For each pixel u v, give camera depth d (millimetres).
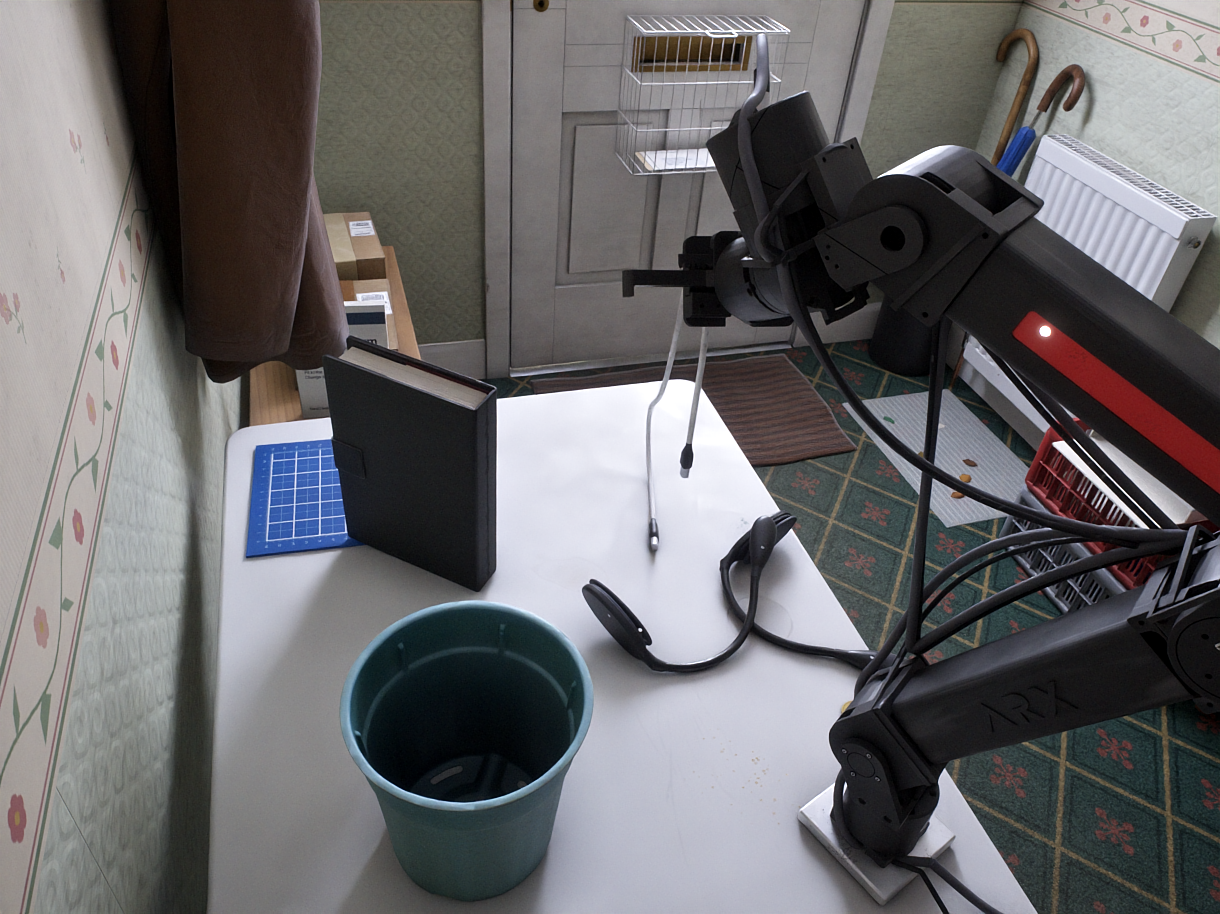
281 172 1002
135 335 845
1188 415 408
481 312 2362
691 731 781
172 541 892
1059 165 2078
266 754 737
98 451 672
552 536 955
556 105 2092
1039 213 2162
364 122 1993
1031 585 572
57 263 630
